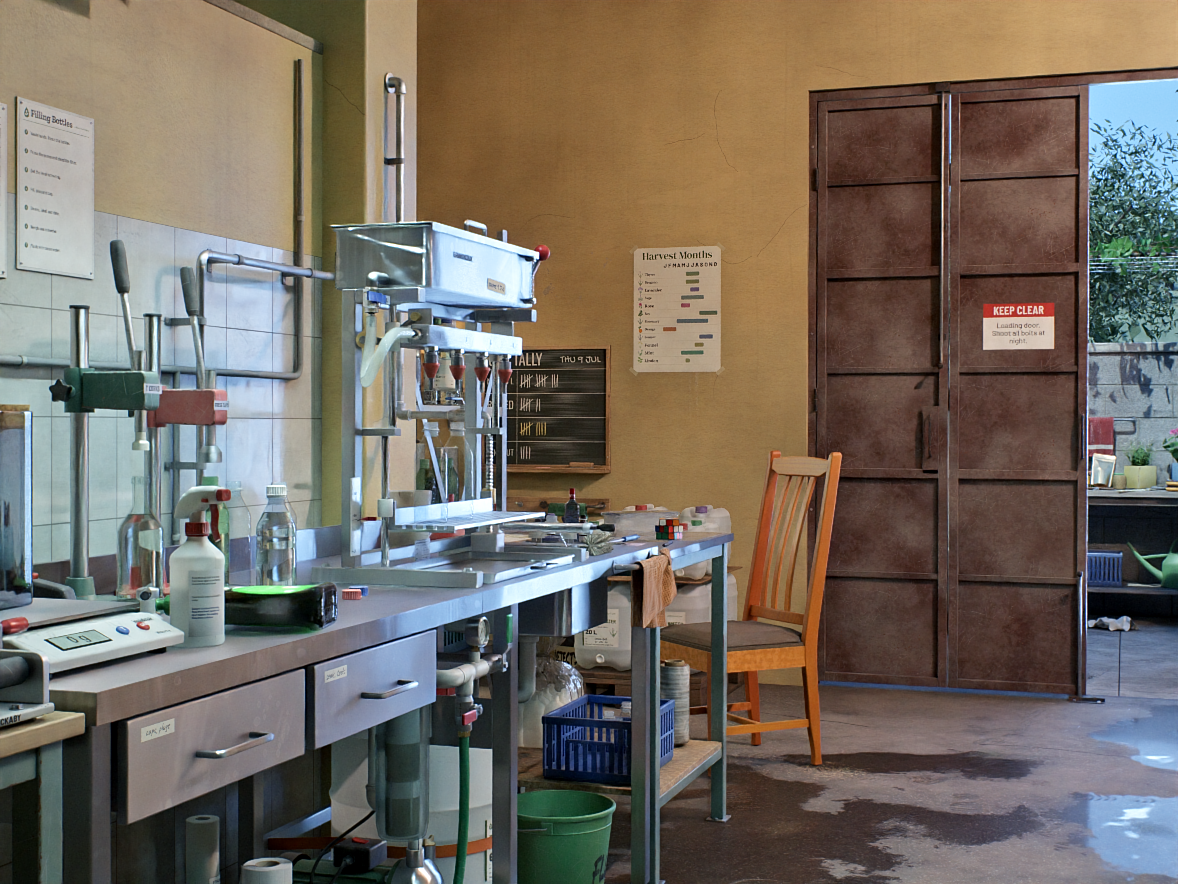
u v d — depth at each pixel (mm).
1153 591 9234
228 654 2111
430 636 2694
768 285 7200
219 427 3471
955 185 6961
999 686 6914
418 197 7757
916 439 7052
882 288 7096
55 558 2941
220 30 3466
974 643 6977
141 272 3193
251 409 3598
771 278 7195
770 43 7190
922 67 6972
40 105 2887
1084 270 6789
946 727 6188
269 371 3673
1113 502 9306
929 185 7026
